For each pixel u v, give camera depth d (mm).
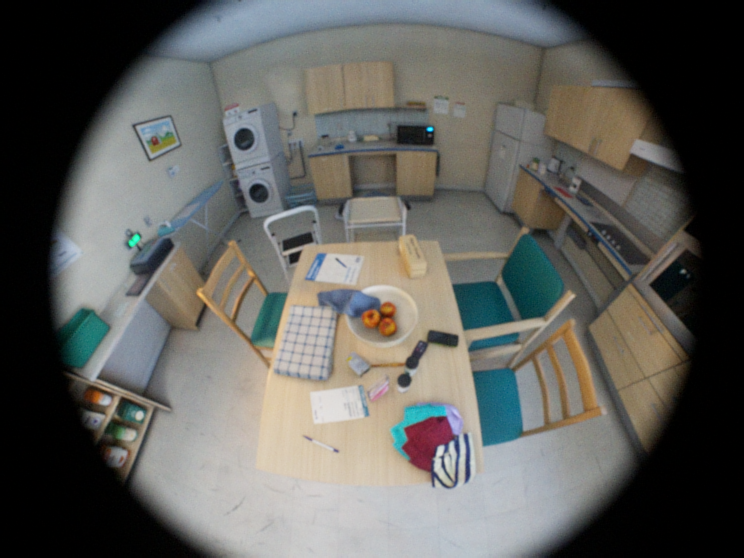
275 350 880
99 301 950
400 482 515
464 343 872
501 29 1372
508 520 696
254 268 2380
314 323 944
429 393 741
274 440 611
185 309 1600
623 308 1026
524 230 1201
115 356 1021
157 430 1030
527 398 1267
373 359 852
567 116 1451
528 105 1950
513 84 2039
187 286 1649
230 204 3065
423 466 529
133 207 1254
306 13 1180
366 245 1326
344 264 1216
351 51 1903
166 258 1363
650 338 774
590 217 1453
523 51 1641
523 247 1180
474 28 1502
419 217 2907
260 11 970
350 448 609
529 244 1129
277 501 856
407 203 1400
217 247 2758
